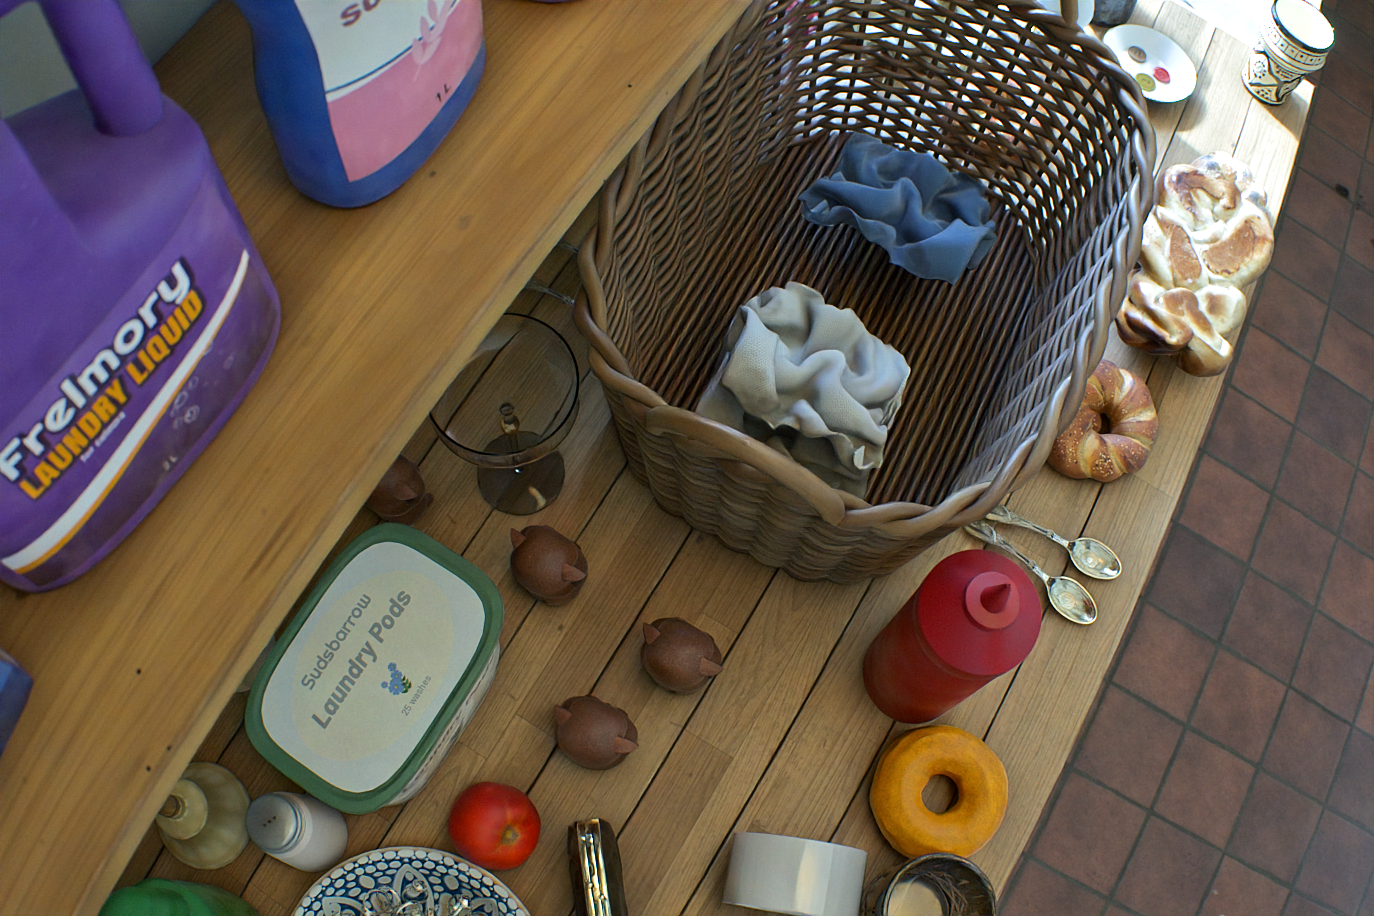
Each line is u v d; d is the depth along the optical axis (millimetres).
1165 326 914
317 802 750
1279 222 2196
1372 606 1888
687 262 951
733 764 829
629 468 910
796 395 856
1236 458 1978
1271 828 1726
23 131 314
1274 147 1097
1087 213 898
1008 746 847
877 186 920
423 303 446
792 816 818
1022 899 1667
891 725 849
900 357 885
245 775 796
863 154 928
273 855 700
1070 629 885
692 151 841
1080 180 903
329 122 403
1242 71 1130
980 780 801
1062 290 891
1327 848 1715
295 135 411
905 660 741
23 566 357
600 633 859
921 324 969
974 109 961
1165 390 973
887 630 792
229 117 476
